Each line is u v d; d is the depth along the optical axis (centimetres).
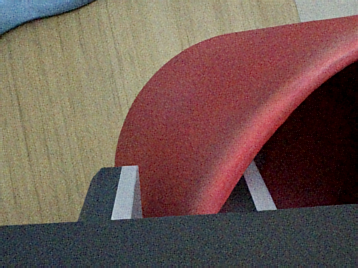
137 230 7.8
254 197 11.9
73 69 37.4
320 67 11.9
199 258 7.1
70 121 37.0
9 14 37.7
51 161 36.8
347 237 7.3
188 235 7.6
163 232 7.7
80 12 37.8
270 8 36.7
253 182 12.7
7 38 38.0
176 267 7.0
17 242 7.7
